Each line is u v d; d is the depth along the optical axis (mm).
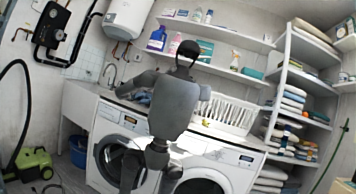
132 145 906
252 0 1316
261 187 922
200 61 1328
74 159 1188
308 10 974
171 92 634
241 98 1394
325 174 689
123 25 1223
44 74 945
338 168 565
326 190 581
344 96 730
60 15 830
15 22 504
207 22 1290
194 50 647
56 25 834
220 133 837
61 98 1212
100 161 956
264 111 1340
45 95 1003
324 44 848
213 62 1463
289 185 893
